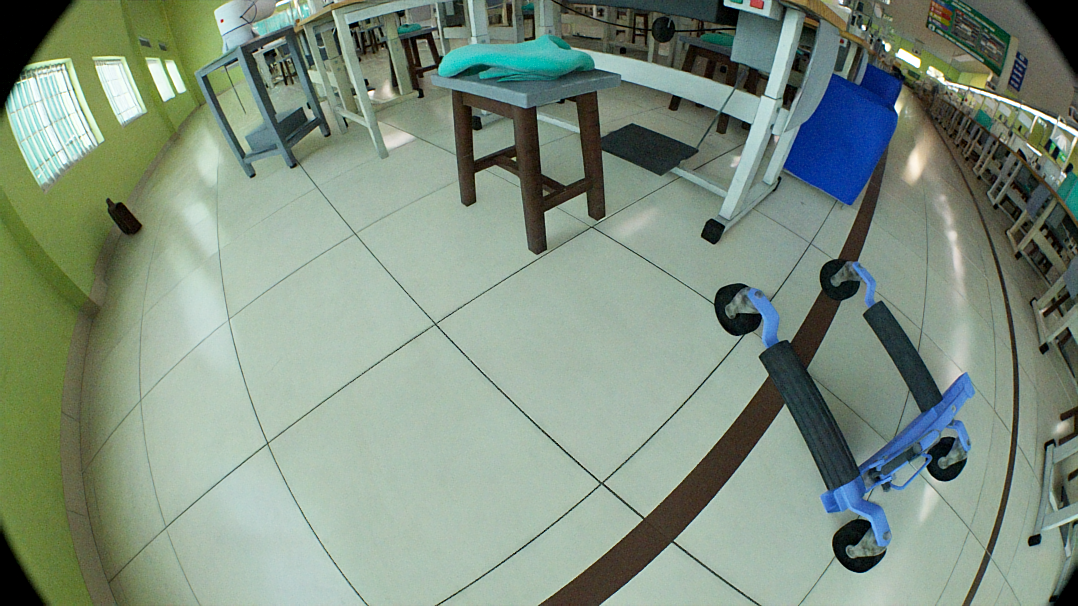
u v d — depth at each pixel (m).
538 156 0.690
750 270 0.858
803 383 0.538
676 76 0.979
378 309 0.808
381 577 0.461
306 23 0.890
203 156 1.885
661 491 0.558
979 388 0.577
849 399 0.628
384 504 0.547
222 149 1.852
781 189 1.107
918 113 3.744
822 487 0.523
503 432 0.633
